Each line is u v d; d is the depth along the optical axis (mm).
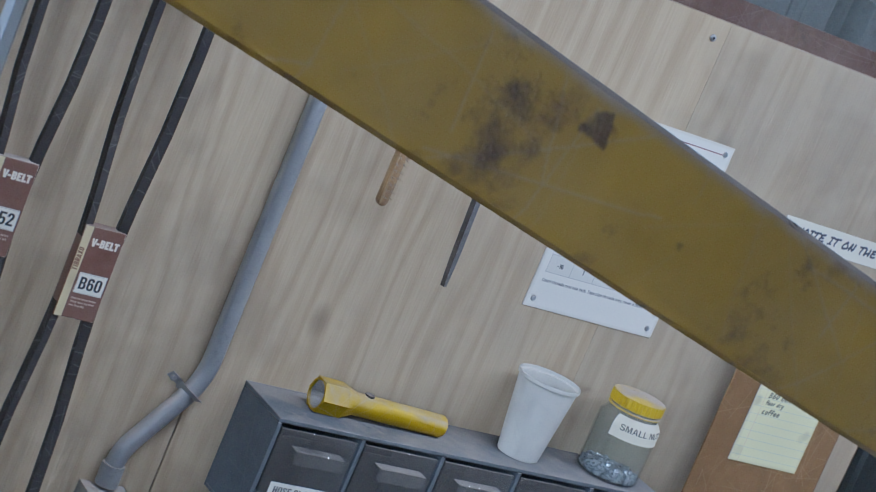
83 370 2429
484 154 605
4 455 2424
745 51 2692
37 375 2405
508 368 2708
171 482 2540
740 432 2887
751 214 658
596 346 2760
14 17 560
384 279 2571
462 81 592
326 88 575
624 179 631
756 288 670
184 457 2535
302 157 2430
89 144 2329
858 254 2909
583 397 2782
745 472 2919
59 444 2451
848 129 2818
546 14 2535
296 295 2522
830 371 699
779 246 668
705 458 2876
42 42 2260
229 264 2465
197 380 2480
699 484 2887
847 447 3039
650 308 658
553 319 2711
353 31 571
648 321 2782
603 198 630
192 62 2295
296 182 2465
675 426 2874
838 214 2866
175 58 2337
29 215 2327
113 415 2469
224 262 2461
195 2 548
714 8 2919
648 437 2720
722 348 675
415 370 2642
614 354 2779
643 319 2777
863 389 709
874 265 2931
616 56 2604
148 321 2444
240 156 2419
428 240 2579
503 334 2684
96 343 2424
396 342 2613
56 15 2256
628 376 2804
